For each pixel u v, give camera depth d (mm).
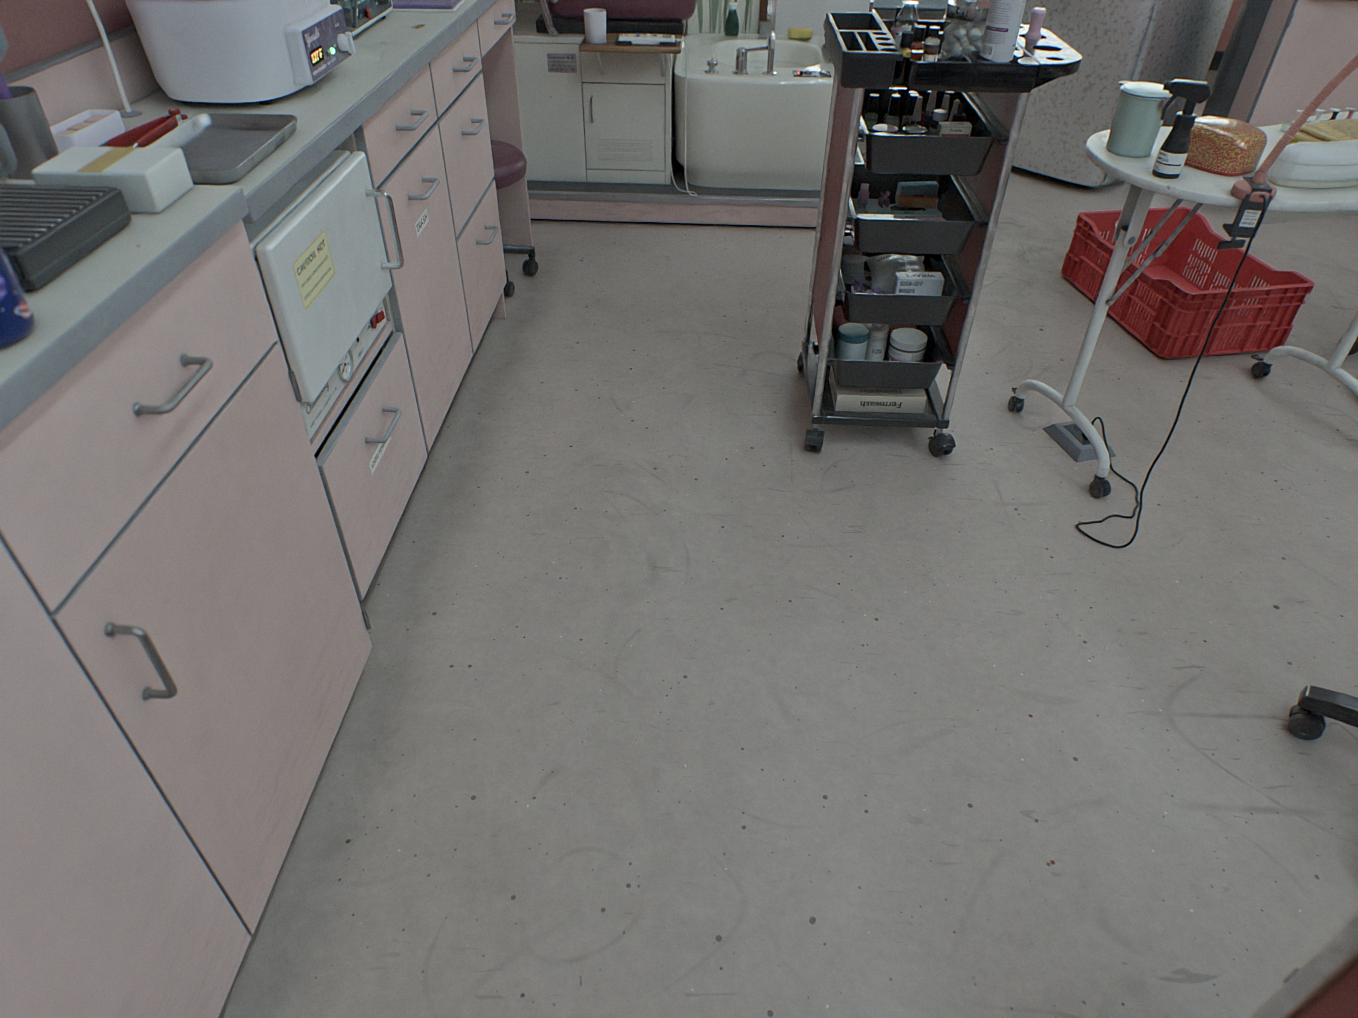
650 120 3154
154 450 901
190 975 1004
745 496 2030
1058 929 1265
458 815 1395
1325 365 2260
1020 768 1473
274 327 1140
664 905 1286
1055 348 2586
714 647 1673
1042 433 2243
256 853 1147
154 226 932
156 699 920
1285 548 1910
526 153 3251
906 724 1540
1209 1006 1187
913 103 1911
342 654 1401
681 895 1298
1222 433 2251
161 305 903
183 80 1367
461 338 2157
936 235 1842
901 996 1192
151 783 918
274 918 1265
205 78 1362
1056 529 1951
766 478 2084
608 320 2692
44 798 766
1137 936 1258
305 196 1340
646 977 1208
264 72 1377
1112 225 2886
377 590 1782
